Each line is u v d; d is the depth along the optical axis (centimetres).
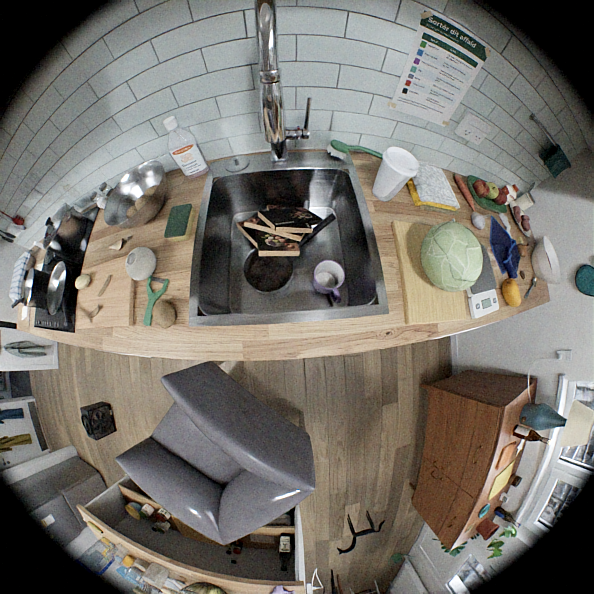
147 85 17.6
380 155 45.1
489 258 41.3
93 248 41.4
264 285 56.9
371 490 95.5
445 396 79.3
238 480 54.7
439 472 63.1
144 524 37.1
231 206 57.8
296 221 50.2
